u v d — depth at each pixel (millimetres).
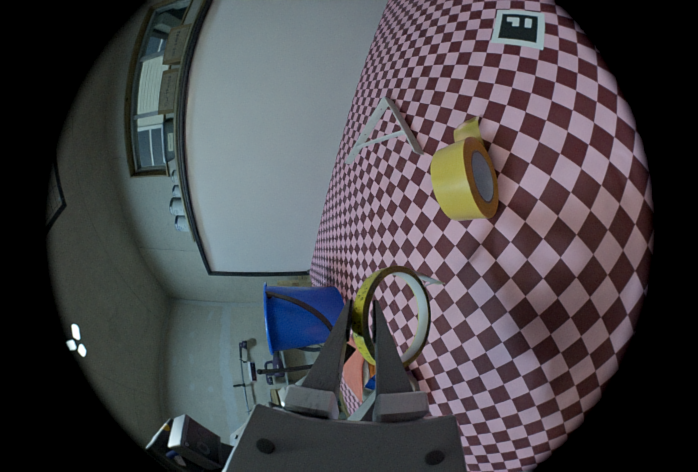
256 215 755
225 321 2162
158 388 755
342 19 350
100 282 479
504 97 135
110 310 531
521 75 100
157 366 995
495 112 154
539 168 116
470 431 112
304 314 515
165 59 389
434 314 252
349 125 595
